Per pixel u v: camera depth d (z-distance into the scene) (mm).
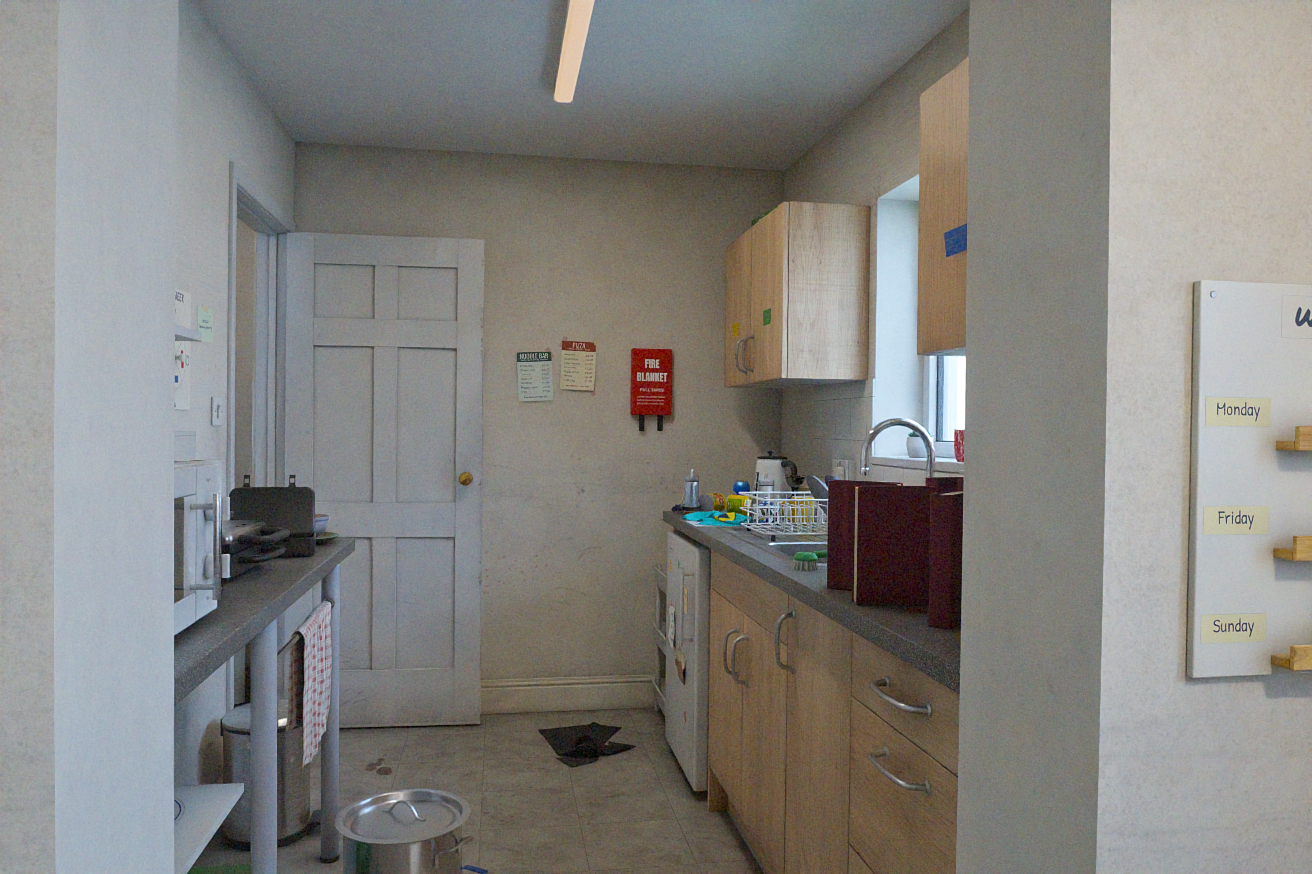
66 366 811
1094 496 978
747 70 2999
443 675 3779
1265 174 989
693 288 4103
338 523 3714
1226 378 970
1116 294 960
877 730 1655
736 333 3748
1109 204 957
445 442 3780
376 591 3738
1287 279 995
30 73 782
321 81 3132
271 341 3698
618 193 4040
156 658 1033
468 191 3931
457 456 3774
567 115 3458
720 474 4136
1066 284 1030
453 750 3510
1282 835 1004
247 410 4658
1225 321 969
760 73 3023
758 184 4147
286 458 3683
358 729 3735
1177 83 969
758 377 3425
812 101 3277
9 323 782
